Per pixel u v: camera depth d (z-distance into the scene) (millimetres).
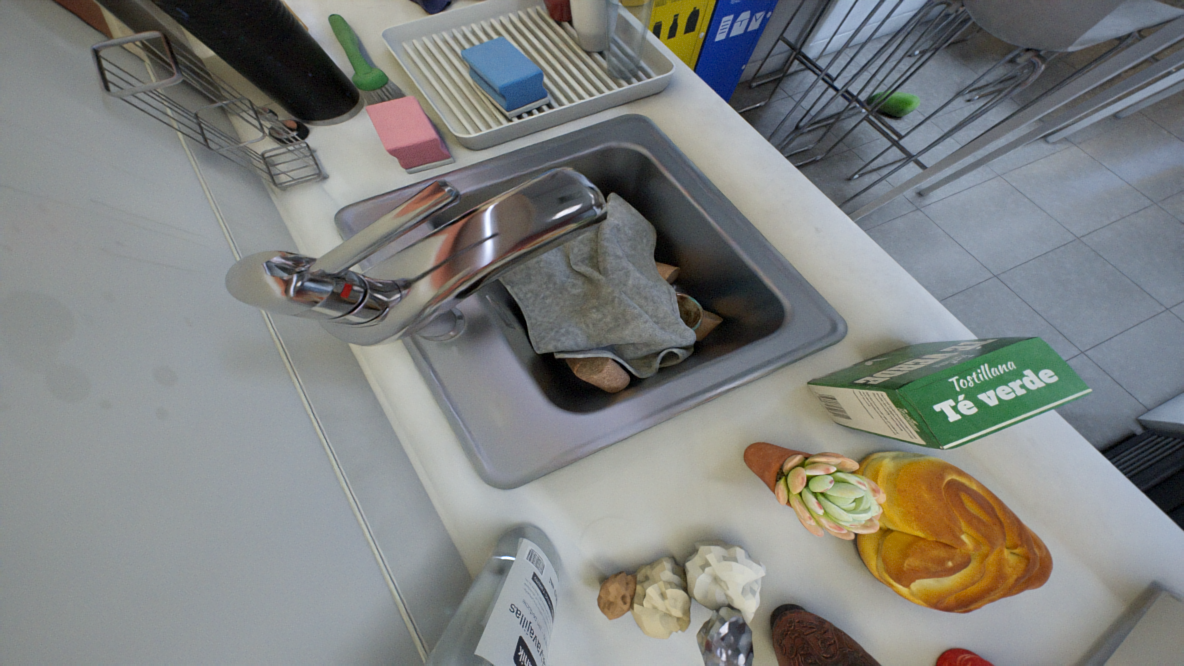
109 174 171
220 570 114
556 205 165
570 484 231
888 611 212
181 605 101
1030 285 1221
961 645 207
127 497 106
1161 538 225
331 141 311
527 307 376
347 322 159
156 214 180
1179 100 1482
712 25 834
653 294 308
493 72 273
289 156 306
